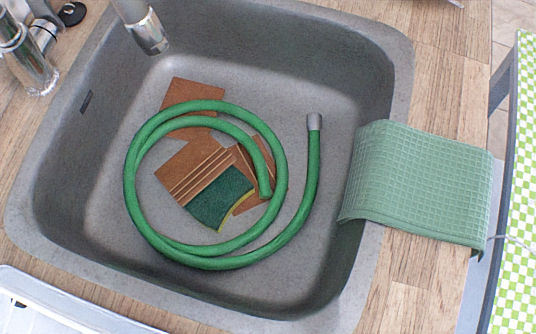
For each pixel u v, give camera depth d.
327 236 0.619
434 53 0.569
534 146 0.731
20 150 0.515
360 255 0.467
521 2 1.794
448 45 0.575
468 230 0.469
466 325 1.058
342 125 0.690
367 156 0.513
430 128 0.526
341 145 0.677
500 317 0.619
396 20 0.590
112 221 0.633
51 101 0.541
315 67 0.674
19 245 0.468
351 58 0.628
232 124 0.675
